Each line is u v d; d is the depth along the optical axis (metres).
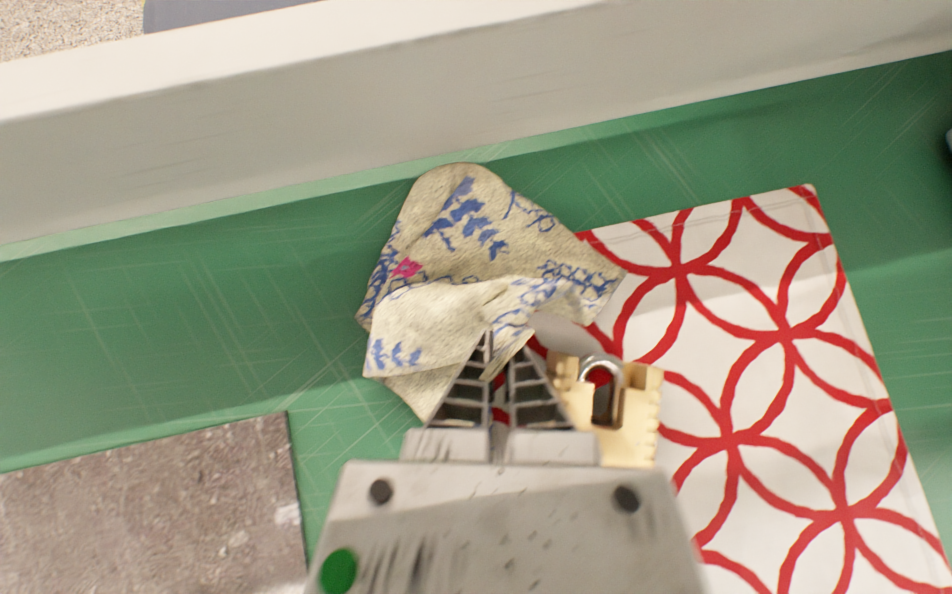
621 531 0.075
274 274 0.219
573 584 0.069
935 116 0.232
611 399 0.188
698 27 0.152
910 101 0.233
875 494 0.200
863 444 0.204
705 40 0.160
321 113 0.153
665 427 0.205
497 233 0.208
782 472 0.202
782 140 0.230
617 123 0.232
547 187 0.226
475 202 0.196
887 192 0.225
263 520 0.197
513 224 0.210
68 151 0.144
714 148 0.229
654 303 0.215
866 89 0.235
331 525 0.080
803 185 0.225
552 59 0.152
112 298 0.217
